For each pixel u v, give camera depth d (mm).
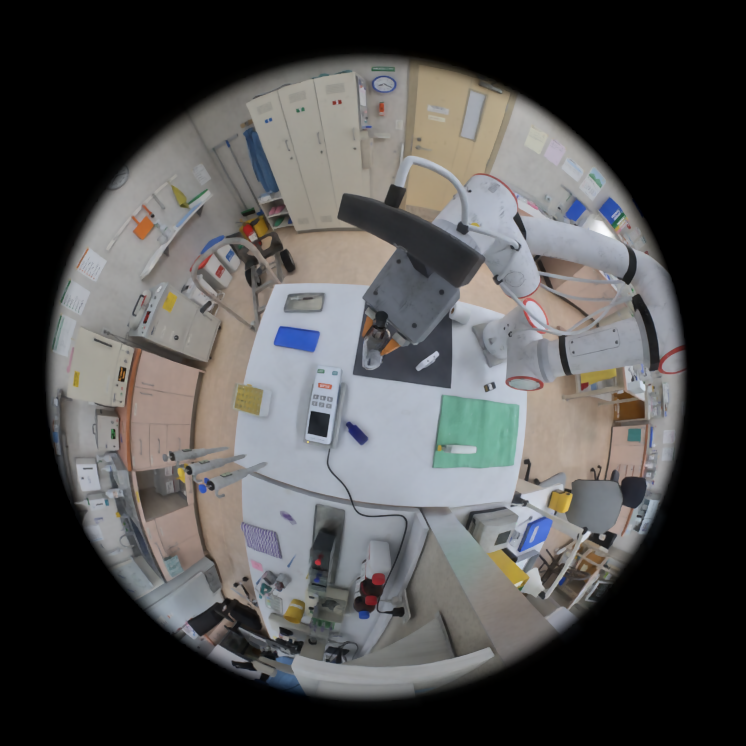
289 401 552
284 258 1381
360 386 553
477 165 755
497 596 93
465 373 547
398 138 703
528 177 568
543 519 434
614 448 836
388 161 1005
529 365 324
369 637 266
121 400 471
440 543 292
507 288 201
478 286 1492
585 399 1178
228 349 1464
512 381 381
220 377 1410
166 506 742
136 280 572
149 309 638
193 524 946
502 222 121
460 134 472
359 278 1538
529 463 1067
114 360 399
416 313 201
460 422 511
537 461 1121
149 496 664
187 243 1003
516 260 154
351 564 426
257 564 413
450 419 519
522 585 157
